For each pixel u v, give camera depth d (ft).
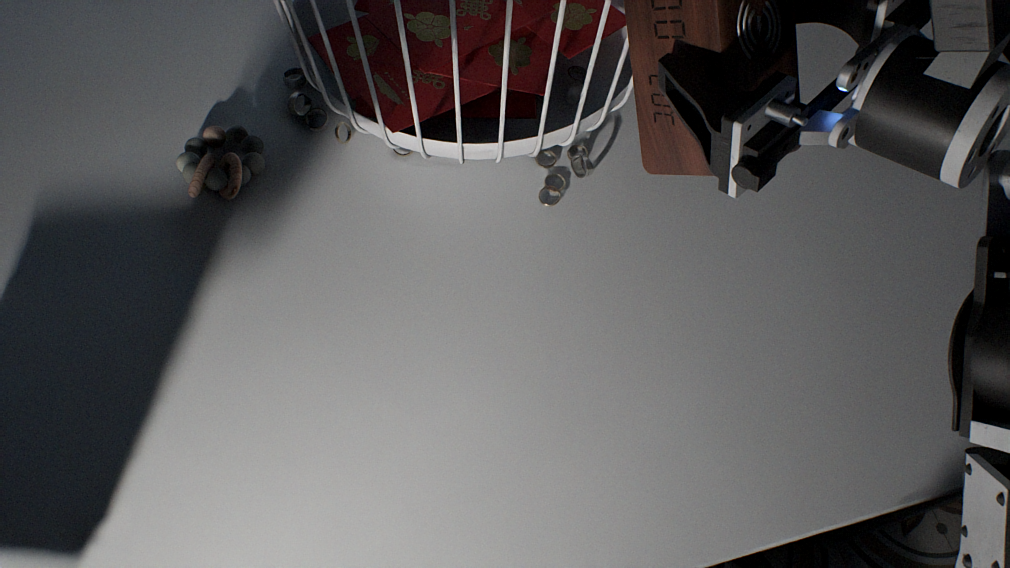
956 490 1.816
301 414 1.849
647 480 1.798
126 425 1.819
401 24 1.631
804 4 1.342
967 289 2.092
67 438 1.798
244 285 2.019
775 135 1.094
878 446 1.859
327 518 1.729
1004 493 0.991
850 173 2.280
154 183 2.172
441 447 1.820
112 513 1.717
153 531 1.701
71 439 1.797
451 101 2.136
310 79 2.204
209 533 1.703
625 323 2.003
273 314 1.980
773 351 1.978
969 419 1.085
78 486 1.744
